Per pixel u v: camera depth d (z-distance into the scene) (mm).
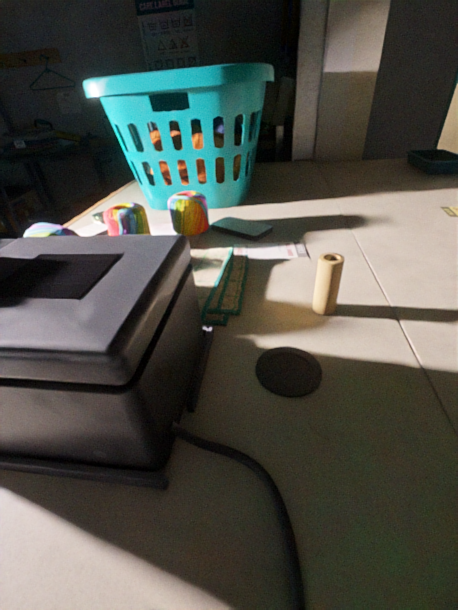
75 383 163
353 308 354
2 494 211
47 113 2548
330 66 865
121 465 208
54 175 2869
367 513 186
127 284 188
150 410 178
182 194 559
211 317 353
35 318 165
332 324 333
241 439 231
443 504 187
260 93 598
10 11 2171
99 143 2313
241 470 212
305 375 277
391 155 1403
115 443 189
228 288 394
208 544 179
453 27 1125
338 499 193
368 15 792
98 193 2704
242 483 205
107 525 191
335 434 229
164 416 202
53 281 197
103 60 2271
